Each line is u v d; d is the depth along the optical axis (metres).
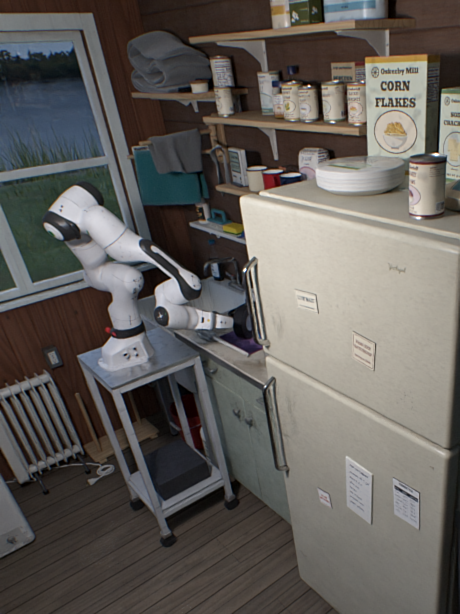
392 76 1.361
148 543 2.553
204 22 2.259
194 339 2.323
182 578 2.371
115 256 1.766
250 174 2.100
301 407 1.578
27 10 2.285
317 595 2.263
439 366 1.082
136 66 2.327
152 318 2.917
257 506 2.727
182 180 2.549
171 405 3.102
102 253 1.912
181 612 2.226
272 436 1.708
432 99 1.356
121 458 2.557
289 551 2.470
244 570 2.392
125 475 2.609
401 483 1.358
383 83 1.385
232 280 2.916
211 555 2.473
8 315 2.683
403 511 1.407
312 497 1.787
